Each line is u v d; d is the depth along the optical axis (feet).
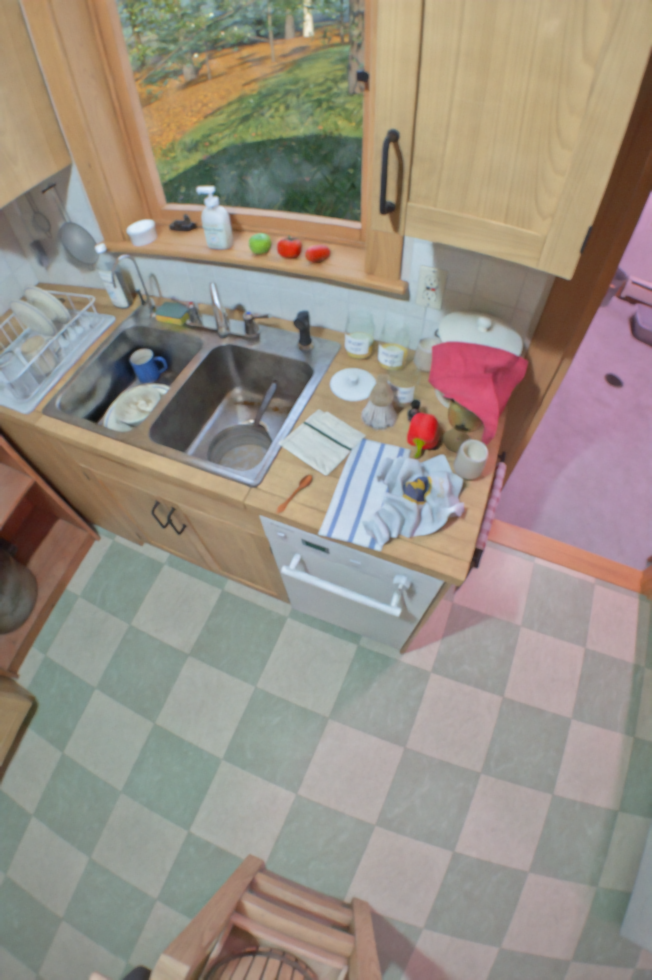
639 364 8.102
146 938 3.707
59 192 3.567
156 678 5.336
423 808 4.515
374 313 3.728
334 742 4.940
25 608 5.278
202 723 5.061
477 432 3.405
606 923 3.572
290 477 3.231
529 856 4.129
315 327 4.082
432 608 3.626
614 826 4.183
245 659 5.462
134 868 4.145
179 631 5.649
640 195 2.025
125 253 4.089
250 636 5.610
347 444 3.345
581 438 7.096
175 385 3.741
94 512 5.751
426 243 2.973
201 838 4.369
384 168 1.633
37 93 2.484
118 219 3.728
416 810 4.507
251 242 3.474
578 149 1.328
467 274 3.055
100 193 3.431
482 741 4.867
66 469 4.571
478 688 5.192
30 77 2.337
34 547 5.936
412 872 4.144
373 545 2.936
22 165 2.761
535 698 5.082
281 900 3.574
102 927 3.730
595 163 1.343
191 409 3.991
